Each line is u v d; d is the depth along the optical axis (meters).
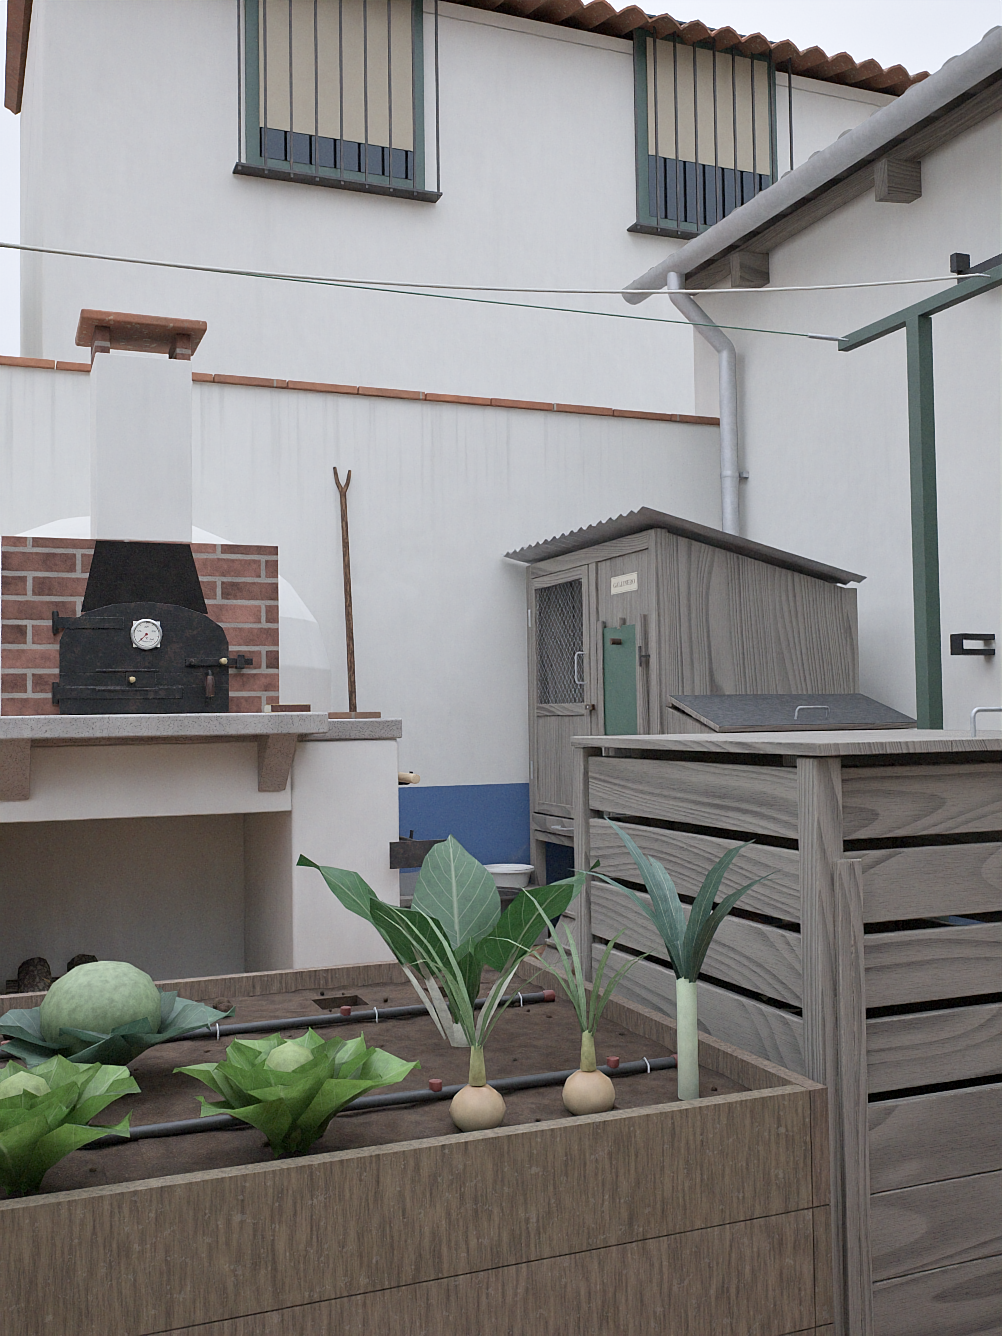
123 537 3.462
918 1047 1.782
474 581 5.206
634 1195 1.462
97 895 4.080
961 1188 1.774
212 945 4.209
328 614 4.969
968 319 4.257
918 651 2.753
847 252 4.863
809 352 5.090
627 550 4.357
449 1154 1.380
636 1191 1.463
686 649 4.207
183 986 2.253
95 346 3.476
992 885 1.844
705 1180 1.498
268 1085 1.416
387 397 5.097
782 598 4.358
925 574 2.735
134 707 3.431
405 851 3.647
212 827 4.226
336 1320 1.326
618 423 5.489
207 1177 1.289
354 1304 1.334
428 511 5.143
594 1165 1.445
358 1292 1.336
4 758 3.177
